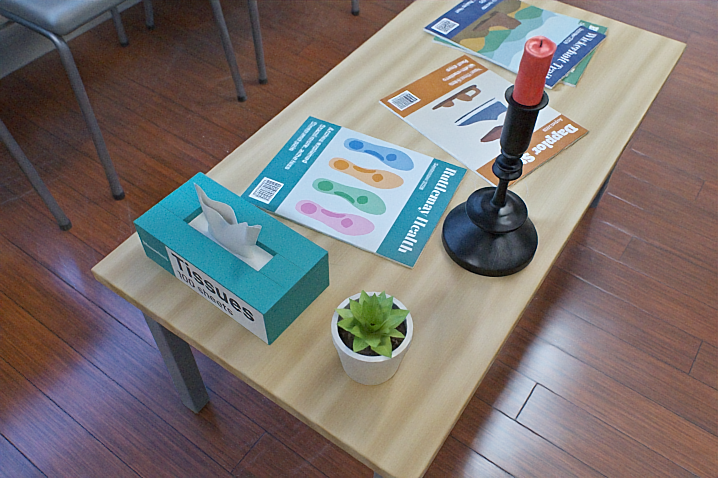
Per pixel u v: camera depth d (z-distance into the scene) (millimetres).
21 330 1269
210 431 1140
